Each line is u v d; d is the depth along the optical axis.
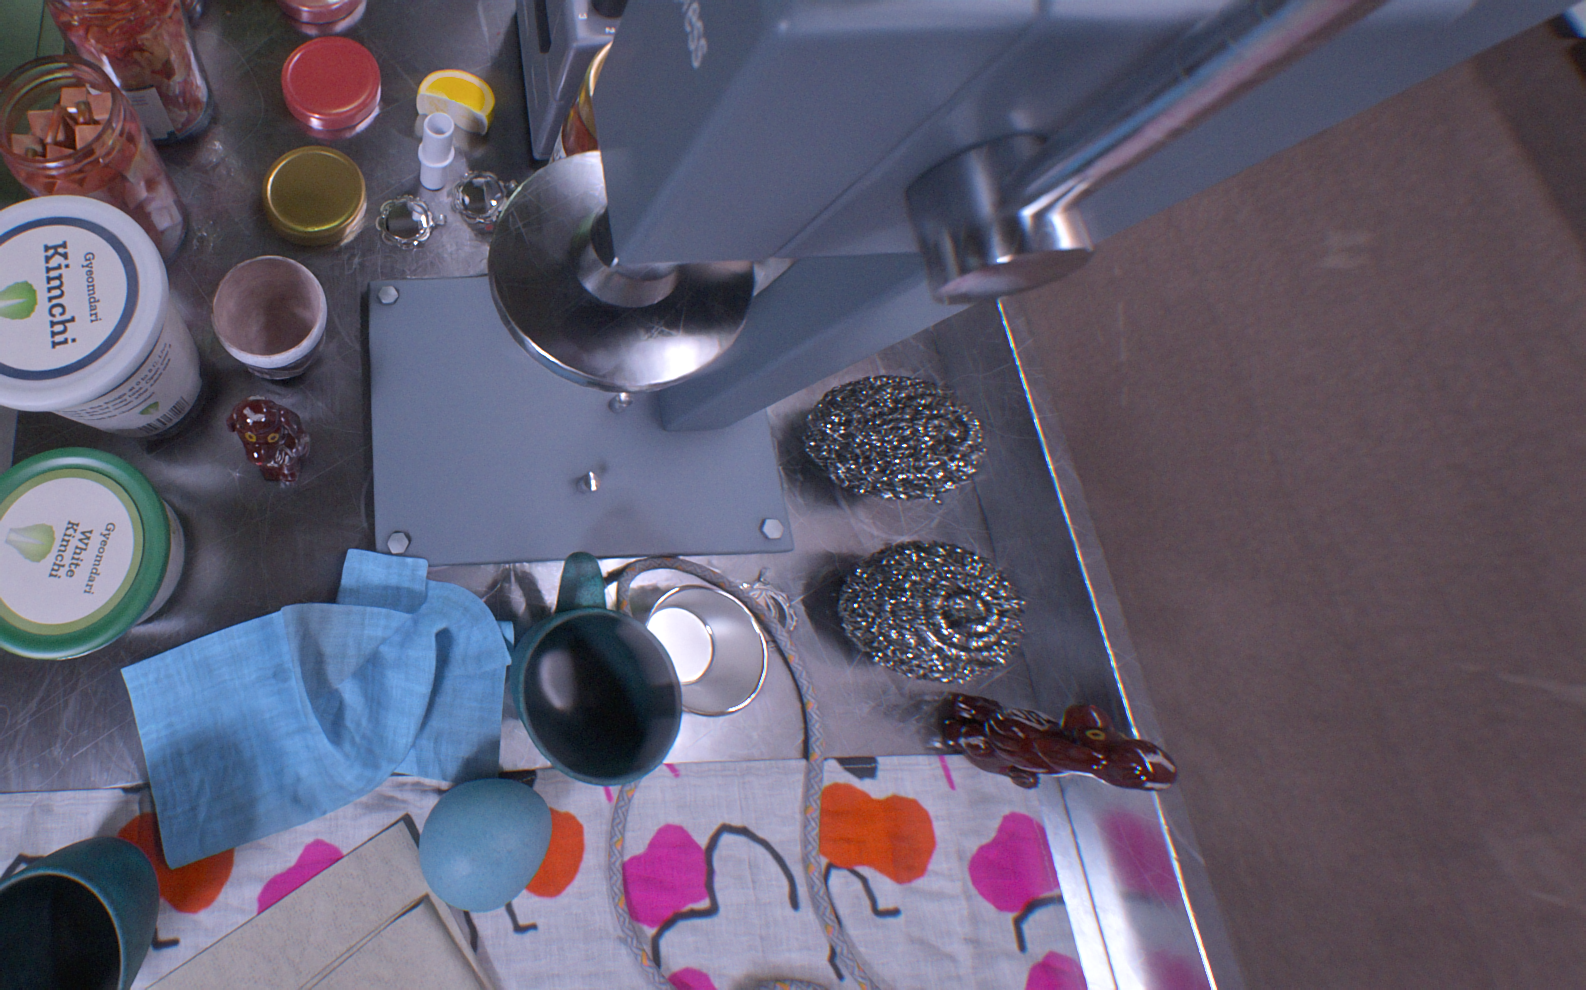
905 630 0.336
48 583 0.331
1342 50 0.111
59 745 0.381
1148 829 0.330
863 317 0.245
